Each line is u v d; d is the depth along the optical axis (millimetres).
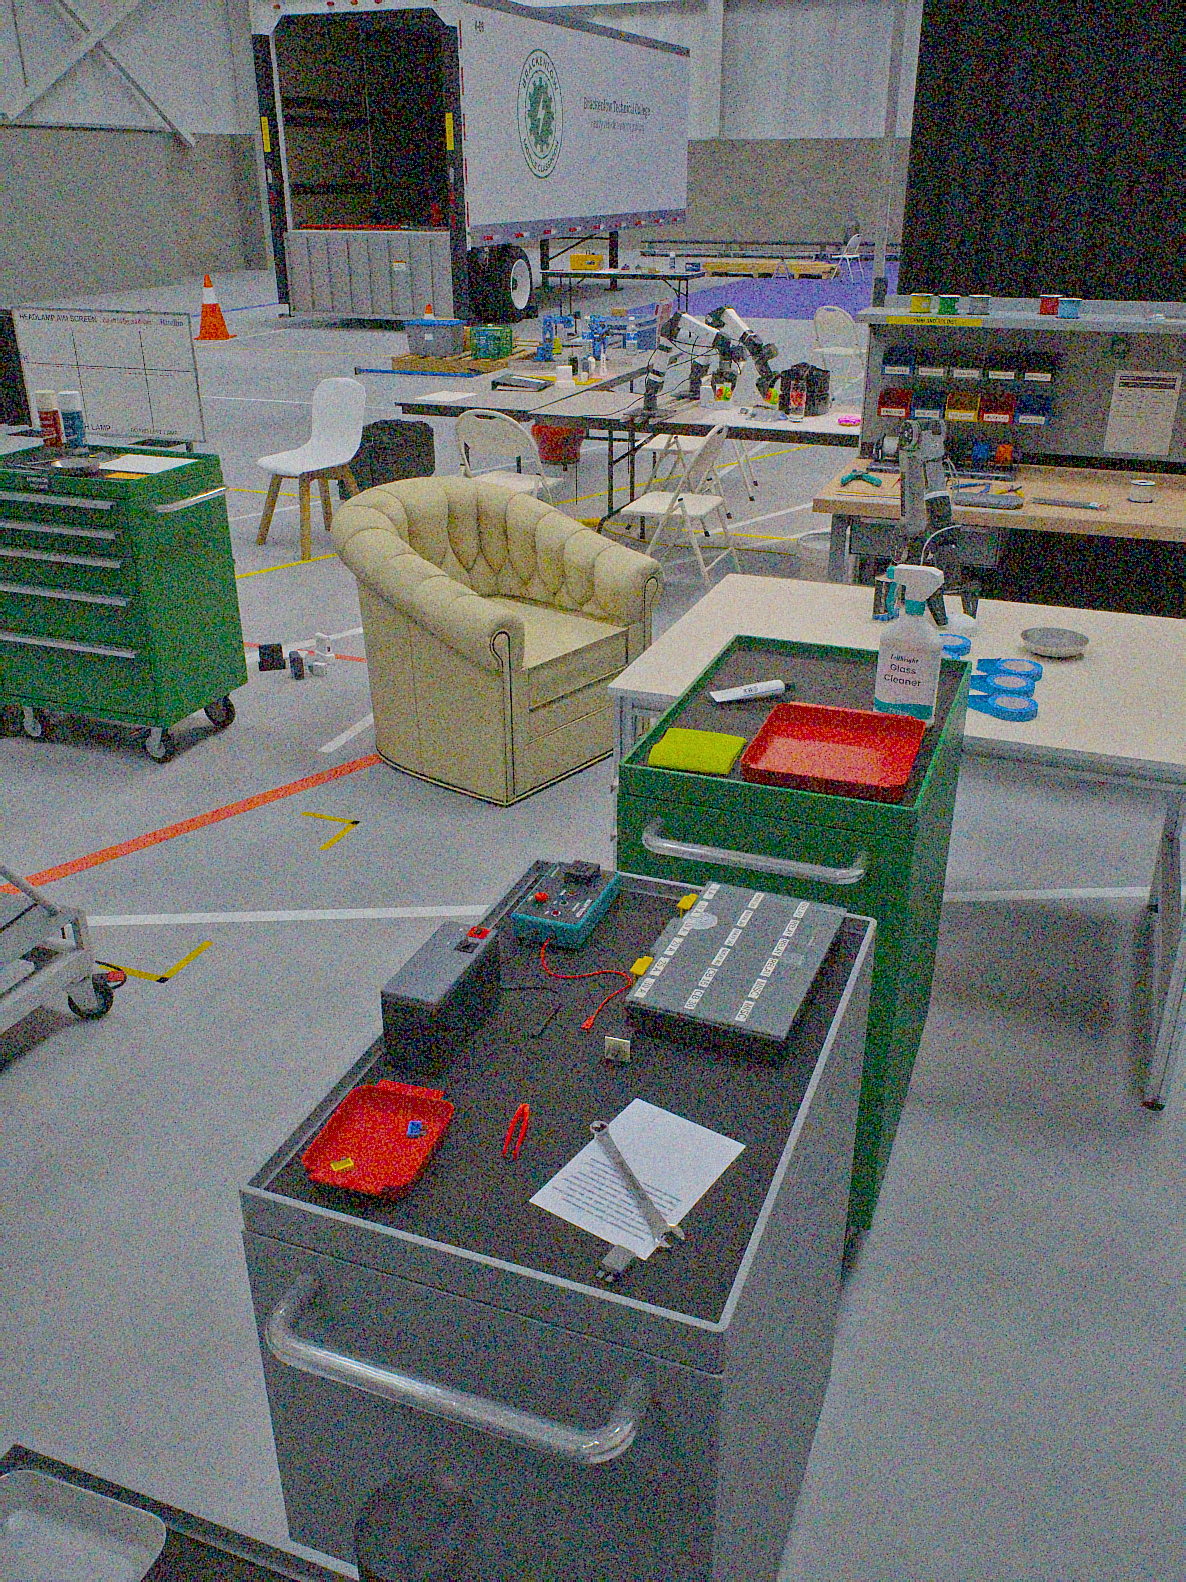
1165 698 2718
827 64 30270
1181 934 2558
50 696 4357
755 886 2020
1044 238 4361
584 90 17950
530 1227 1160
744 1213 1175
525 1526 1227
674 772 1994
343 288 16175
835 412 6220
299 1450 1312
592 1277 1108
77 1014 3029
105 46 22175
